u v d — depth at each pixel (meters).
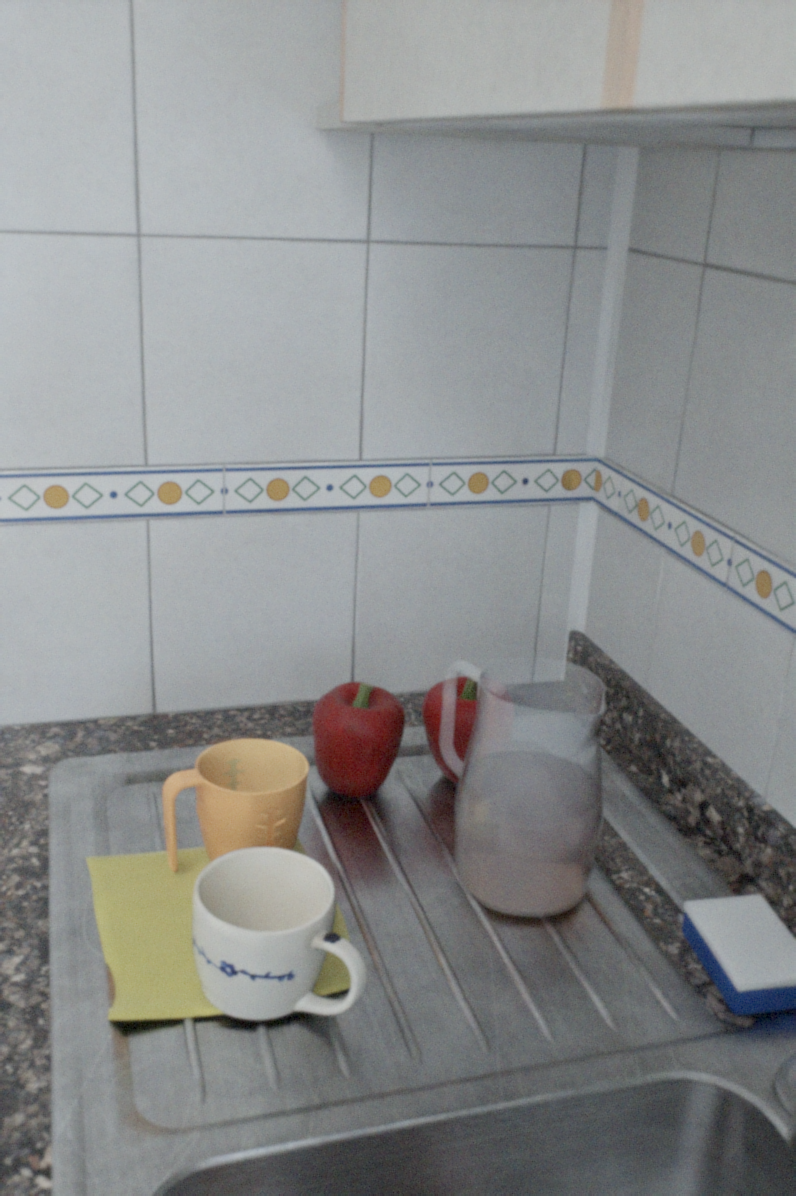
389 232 1.025
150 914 0.836
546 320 1.095
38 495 1.021
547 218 1.060
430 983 0.787
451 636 1.189
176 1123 0.664
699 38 0.333
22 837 0.921
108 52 0.914
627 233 1.075
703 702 0.993
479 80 0.501
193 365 1.019
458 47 0.524
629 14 0.370
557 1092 0.692
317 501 1.095
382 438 1.092
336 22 0.952
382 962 0.801
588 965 0.812
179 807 0.980
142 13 0.910
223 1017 0.747
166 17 0.916
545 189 1.049
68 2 0.894
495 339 1.088
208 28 0.927
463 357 1.085
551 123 0.506
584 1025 0.755
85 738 1.077
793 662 0.866
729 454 0.933
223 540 1.085
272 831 0.866
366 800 0.999
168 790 0.858
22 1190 0.613
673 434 1.016
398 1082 0.702
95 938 0.805
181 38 0.924
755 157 0.876
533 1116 0.689
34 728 1.091
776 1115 0.683
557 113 0.431
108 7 0.902
